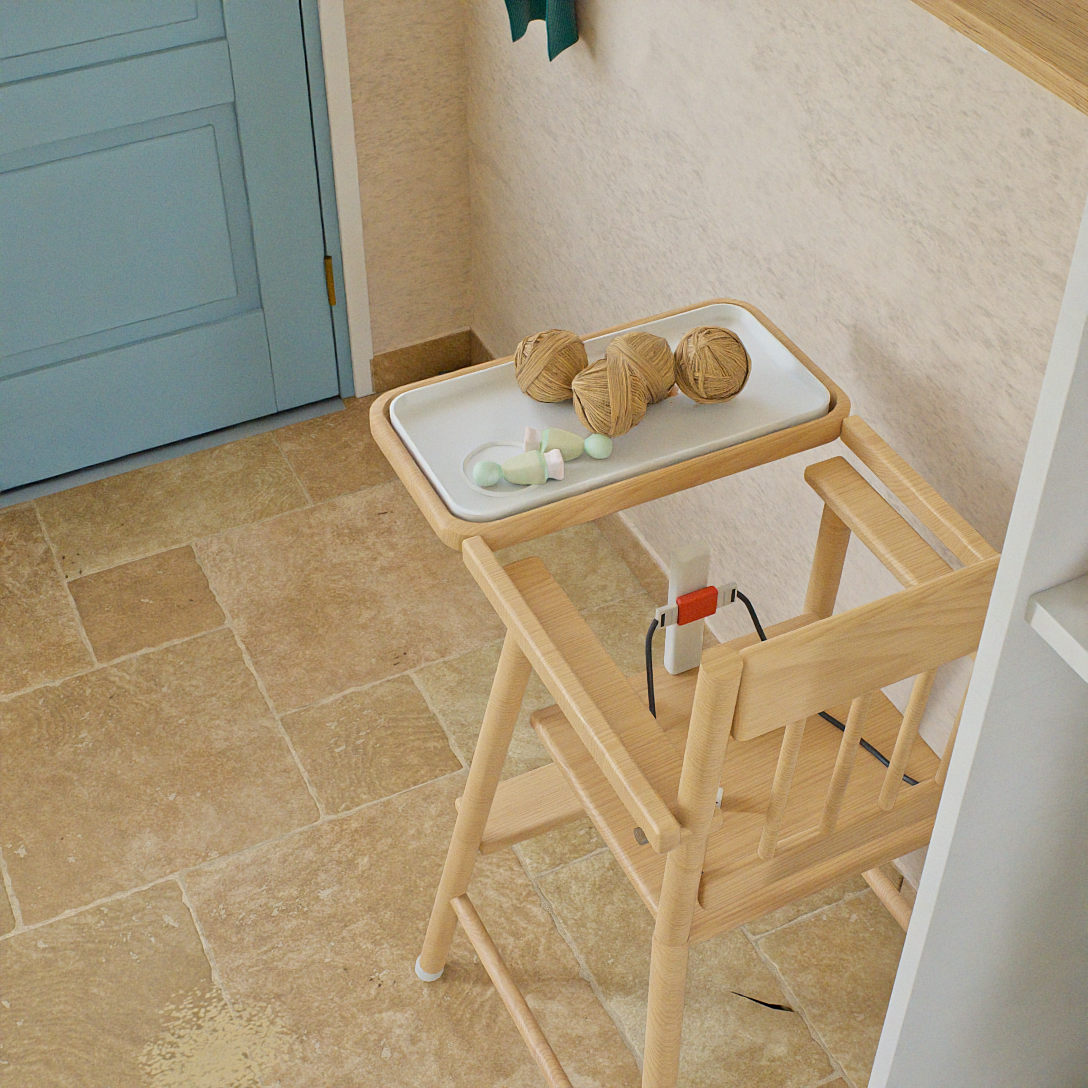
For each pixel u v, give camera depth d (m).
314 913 2.112
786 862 1.385
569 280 2.492
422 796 2.254
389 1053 1.962
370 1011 2.005
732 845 1.494
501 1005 2.011
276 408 2.870
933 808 1.442
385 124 2.620
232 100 2.478
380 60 2.546
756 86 1.835
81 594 2.553
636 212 2.211
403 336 2.896
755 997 2.017
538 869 2.162
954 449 1.694
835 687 1.219
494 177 2.648
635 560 2.552
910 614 1.204
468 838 1.777
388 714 2.366
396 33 2.530
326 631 2.491
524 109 2.454
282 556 2.615
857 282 1.767
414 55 2.567
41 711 2.372
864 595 1.956
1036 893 1.141
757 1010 2.003
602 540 2.640
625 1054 1.960
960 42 1.489
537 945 2.075
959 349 1.634
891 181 1.654
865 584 1.946
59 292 2.553
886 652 1.221
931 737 1.910
